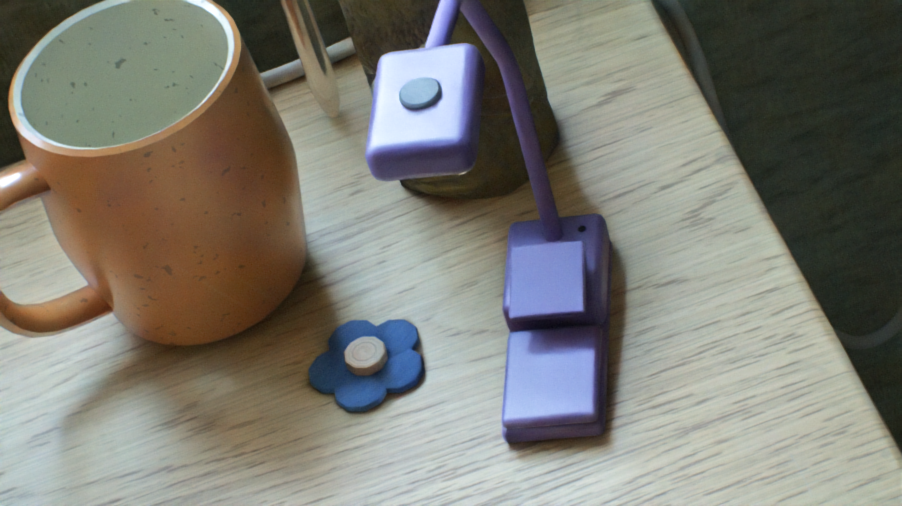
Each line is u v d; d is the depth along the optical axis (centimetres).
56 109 82.5
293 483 78.5
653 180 84.1
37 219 89.8
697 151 84.6
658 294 80.5
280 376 81.8
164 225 78.5
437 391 79.8
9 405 83.7
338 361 81.2
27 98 80.3
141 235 78.7
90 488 80.3
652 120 86.1
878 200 123.4
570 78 88.5
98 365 84.1
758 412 76.2
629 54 88.7
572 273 78.6
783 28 114.4
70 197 78.4
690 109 86.1
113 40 82.7
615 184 84.4
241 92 78.3
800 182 121.1
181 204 78.1
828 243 124.4
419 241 84.6
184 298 80.8
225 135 77.9
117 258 79.6
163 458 80.5
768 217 81.8
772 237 81.1
